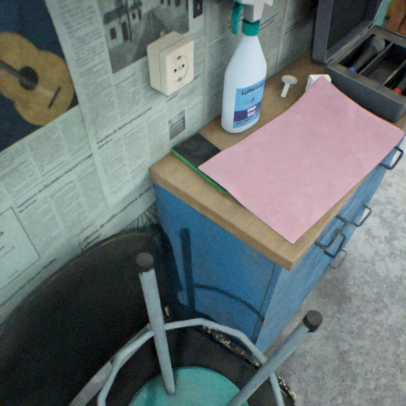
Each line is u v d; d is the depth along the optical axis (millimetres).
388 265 1669
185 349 921
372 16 962
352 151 786
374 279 1627
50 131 496
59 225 610
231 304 921
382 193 1883
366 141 800
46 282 608
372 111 864
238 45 659
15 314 581
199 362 910
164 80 571
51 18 423
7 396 609
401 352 1472
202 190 702
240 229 669
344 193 726
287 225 677
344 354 1448
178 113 698
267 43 803
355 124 815
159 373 888
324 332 1486
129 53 526
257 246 671
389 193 1888
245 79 687
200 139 755
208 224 741
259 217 681
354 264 1657
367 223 1778
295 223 680
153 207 811
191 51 573
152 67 567
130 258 709
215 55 686
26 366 626
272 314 938
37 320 610
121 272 714
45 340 643
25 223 550
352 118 819
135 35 517
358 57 905
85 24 453
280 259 655
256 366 937
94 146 577
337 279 1611
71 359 731
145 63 561
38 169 516
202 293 984
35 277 635
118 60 518
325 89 839
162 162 728
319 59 855
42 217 571
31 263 606
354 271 1638
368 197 1258
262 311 851
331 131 809
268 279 741
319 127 813
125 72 540
